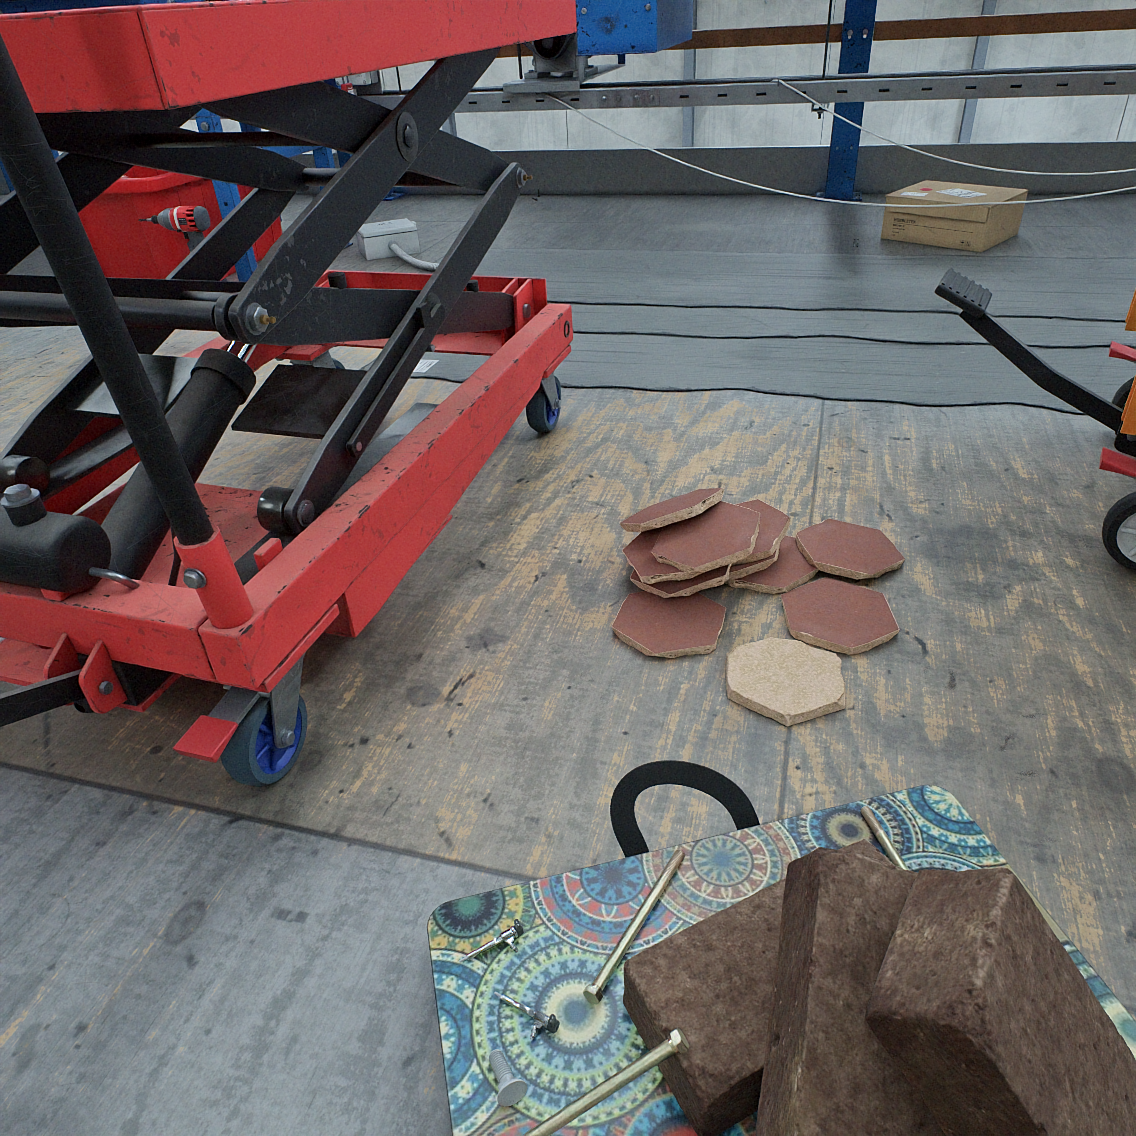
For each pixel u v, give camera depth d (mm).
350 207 857
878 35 2565
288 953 680
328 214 824
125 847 776
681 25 2430
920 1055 401
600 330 1864
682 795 791
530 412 1404
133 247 2266
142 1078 606
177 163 1108
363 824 783
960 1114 408
